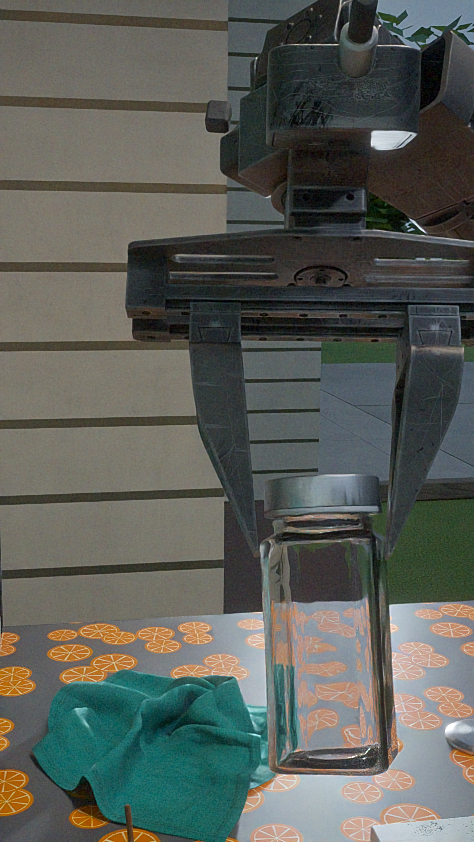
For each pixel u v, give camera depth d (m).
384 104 0.311
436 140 0.444
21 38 1.875
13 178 1.913
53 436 2.007
